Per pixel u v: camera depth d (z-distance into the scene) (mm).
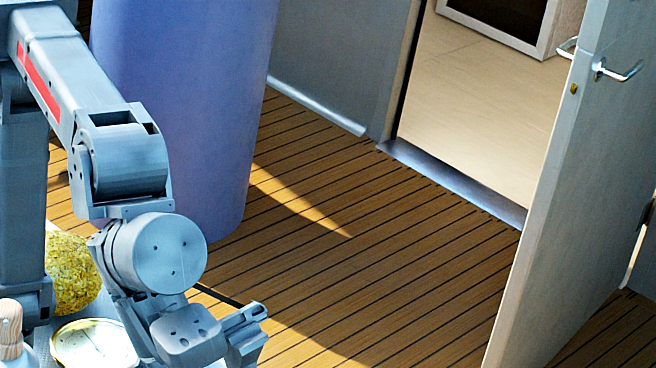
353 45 4004
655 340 3372
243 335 1095
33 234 1321
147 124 1073
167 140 3193
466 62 4672
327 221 3606
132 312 1047
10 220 1300
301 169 3822
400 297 3355
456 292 3415
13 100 1241
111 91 1100
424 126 4194
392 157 3985
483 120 4302
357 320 3240
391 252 3527
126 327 1063
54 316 1535
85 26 4409
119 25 3089
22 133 1262
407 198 3783
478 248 3617
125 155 1032
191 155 3227
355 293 3337
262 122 4024
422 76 4509
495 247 3636
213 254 3378
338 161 3898
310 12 4082
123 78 3142
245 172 3406
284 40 4191
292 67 4202
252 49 3161
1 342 1253
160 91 3126
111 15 3099
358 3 3942
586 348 3293
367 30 3949
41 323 1375
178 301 1060
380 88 3974
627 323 3419
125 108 1074
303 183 3756
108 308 1567
